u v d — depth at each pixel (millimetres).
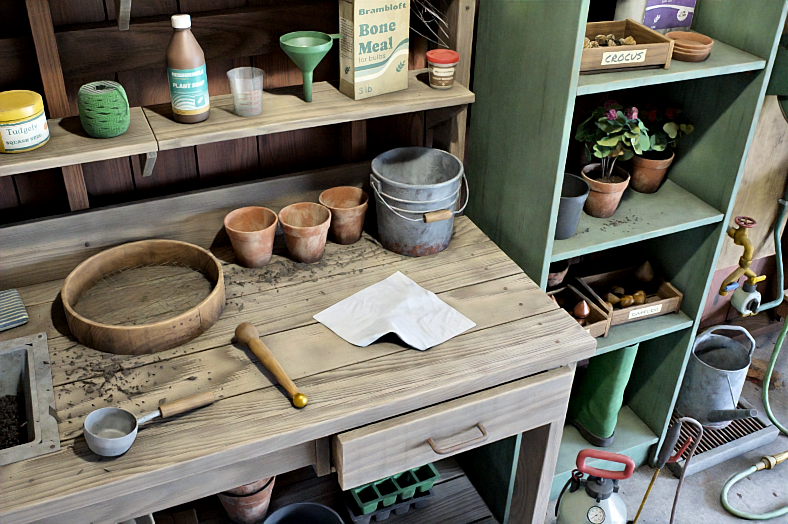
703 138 1875
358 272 1653
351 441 1302
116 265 1616
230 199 1676
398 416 1351
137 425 1211
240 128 1428
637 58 1543
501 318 1530
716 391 2345
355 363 1411
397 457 1372
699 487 2283
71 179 1532
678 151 1963
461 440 1423
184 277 1624
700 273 1981
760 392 2638
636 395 2335
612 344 1947
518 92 1632
